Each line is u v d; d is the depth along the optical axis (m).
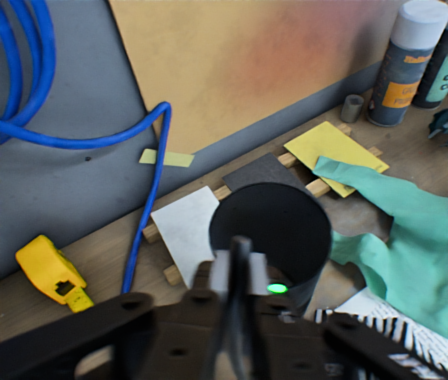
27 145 0.374
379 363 0.072
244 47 0.433
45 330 0.074
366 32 0.546
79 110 0.380
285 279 0.439
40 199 0.435
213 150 0.555
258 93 0.506
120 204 0.523
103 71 0.364
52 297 0.420
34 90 0.299
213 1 0.367
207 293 0.094
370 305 0.411
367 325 0.087
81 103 0.376
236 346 0.142
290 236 0.359
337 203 0.509
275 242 0.387
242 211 0.325
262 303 0.094
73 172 0.434
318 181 0.516
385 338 0.082
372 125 0.605
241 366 0.171
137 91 0.403
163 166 0.516
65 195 0.453
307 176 0.546
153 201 0.510
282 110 0.582
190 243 0.465
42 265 0.402
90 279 0.467
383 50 0.607
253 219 0.346
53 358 0.067
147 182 0.522
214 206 0.500
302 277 0.397
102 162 0.448
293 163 0.555
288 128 0.630
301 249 0.359
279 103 0.550
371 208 0.498
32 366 0.063
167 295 0.443
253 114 0.533
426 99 0.597
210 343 0.067
